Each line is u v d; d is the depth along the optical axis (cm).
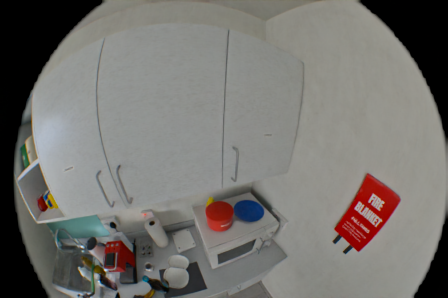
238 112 38.8
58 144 11.5
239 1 19.3
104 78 14.2
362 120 25.4
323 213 49.5
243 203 84.6
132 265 51.9
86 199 25.2
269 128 47.5
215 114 36.0
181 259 69.0
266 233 69.4
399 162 14.3
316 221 53.6
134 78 19.6
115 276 42.9
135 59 16.4
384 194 19.8
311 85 39.9
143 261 61.7
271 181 83.4
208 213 63.4
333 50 20.9
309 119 47.8
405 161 11.7
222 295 77.7
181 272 60.6
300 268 64.0
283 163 62.2
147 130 29.1
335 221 43.2
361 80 18.5
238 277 62.9
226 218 61.3
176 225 89.9
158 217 80.9
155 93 25.0
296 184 64.0
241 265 70.5
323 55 26.5
